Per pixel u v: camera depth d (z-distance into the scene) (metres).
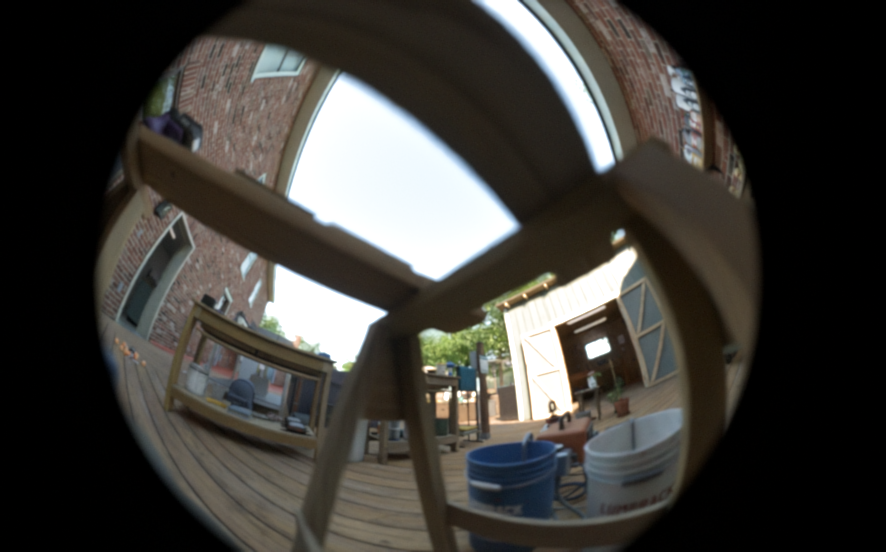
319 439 0.844
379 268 0.312
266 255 0.281
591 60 0.551
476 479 0.332
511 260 0.232
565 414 0.568
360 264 0.302
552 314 3.767
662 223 0.076
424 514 0.238
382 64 0.092
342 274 0.325
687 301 0.080
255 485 0.244
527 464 0.294
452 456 1.289
